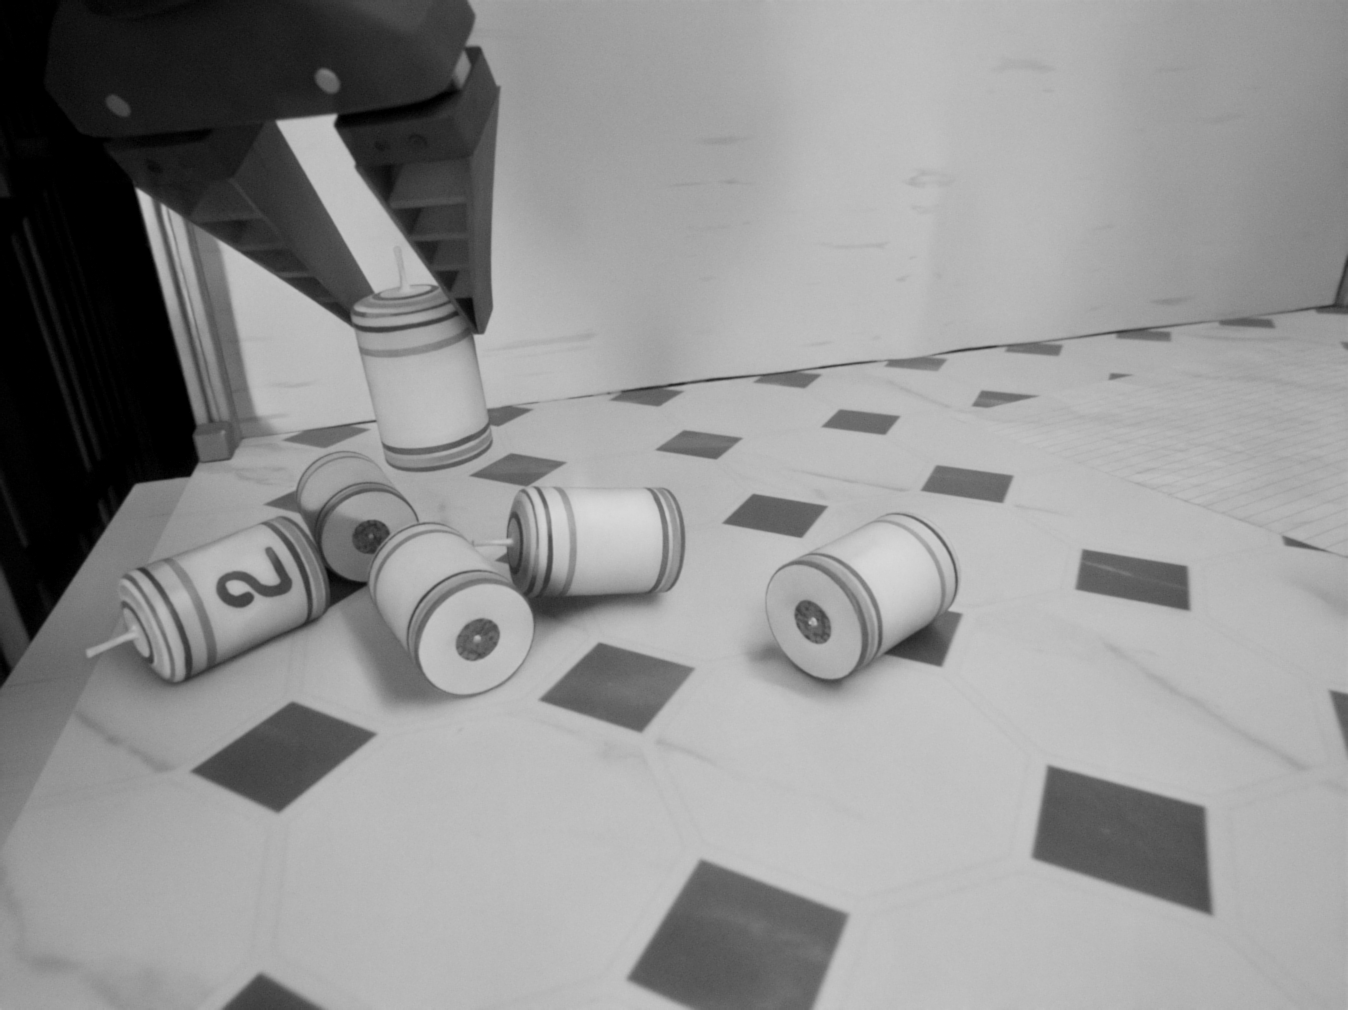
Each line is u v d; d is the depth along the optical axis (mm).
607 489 318
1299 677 270
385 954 191
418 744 257
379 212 507
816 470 445
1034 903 197
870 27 548
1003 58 583
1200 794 226
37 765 258
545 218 531
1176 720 254
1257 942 186
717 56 530
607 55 508
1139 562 343
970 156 600
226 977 187
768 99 545
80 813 235
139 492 459
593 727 261
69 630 330
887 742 250
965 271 636
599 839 220
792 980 182
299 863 216
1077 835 215
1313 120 667
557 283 548
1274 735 246
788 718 262
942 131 582
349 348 530
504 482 446
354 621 323
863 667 285
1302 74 649
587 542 300
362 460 373
